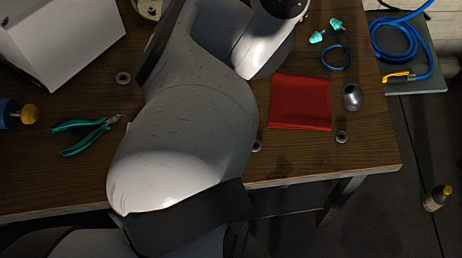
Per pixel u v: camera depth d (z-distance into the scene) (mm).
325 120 1142
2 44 906
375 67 1271
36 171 939
